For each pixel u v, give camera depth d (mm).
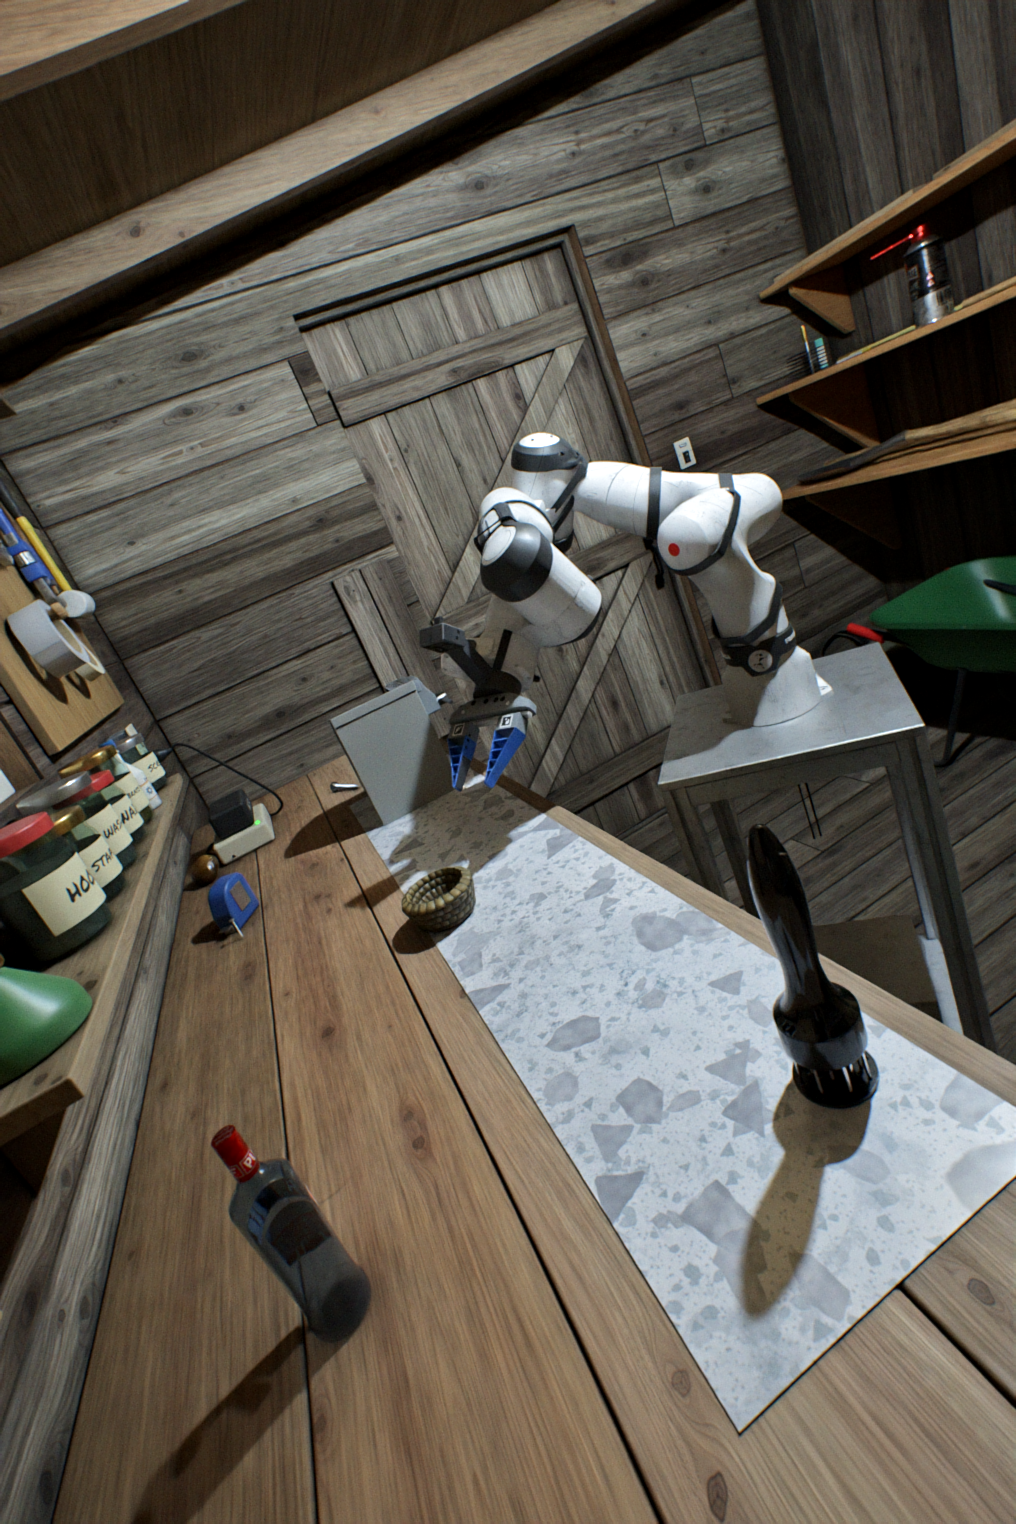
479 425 2284
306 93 1498
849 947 1419
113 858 740
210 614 2002
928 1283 339
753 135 2358
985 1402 298
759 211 2409
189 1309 488
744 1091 469
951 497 2449
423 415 2217
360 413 2131
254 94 1409
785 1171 410
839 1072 440
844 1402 313
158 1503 390
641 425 2380
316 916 989
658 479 1145
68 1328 490
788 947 409
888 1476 290
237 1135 399
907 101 2042
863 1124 417
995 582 2313
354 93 1595
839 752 1021
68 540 1854
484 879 891
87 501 1853
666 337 2363
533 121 2101
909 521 2635
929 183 1941
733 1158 430
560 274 2299
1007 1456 283
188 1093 721
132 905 691
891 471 2107
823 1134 421
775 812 2452
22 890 598
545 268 2279
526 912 782
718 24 2255
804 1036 420
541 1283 409
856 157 2220
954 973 1115
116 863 741
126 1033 799
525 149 2103
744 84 2319
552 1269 414
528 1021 618
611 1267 402
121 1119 692
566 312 2306
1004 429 1956
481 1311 408
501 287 2239
